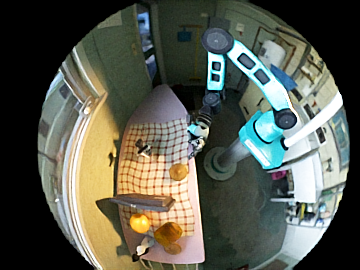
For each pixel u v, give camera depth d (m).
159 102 0.500
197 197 0.326
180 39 0.860
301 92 0.625
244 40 0.763
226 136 1.437
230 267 0.547
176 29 0.655
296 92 0.670
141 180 0.335
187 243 0.243
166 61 1.289
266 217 0.931
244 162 1.285
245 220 0.949
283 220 0.842
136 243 0.214
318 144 0.444
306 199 0.383
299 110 0.603
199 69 1.548
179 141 0.406
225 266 0.576
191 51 1.140
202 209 1.031
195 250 0.228
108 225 0.197
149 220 0.274
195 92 1.832
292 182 1.015
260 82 0.218
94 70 0.138
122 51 0.246
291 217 0.658
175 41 0.900
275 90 0.192
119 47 0.200
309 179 0.417
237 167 1.254
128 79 0.429
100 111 0.261
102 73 0.195
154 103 0.497
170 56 1.197
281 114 0.239
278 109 0.242
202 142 0.328
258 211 0.989
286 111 0.215
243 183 1.166
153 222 0.272
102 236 0.126
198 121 0.329
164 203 0.216
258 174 1.215
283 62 0.669
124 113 0.463
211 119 0.335
